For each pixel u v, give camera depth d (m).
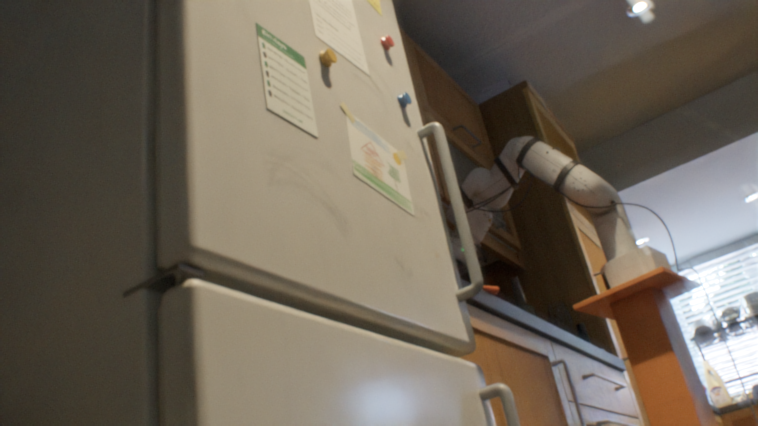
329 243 0.805
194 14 0.757
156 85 0.740
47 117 0.849
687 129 3.556
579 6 2.794
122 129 0.729
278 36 0.910
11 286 0.763
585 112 3.514
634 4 2.826
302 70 0.927
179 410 0.541
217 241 0.635
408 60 2.281
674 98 3.540
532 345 1.538
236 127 0.738
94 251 0.684
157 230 0.652
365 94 1.084
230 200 0.677
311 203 0.807
